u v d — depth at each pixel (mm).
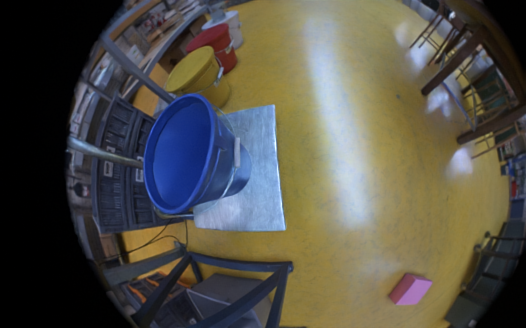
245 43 935
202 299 341
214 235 614
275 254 603
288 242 619
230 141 366
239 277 554
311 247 613
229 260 567
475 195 628
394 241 606
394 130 745
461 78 1018
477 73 767
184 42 531
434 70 940
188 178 443
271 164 589
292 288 555
